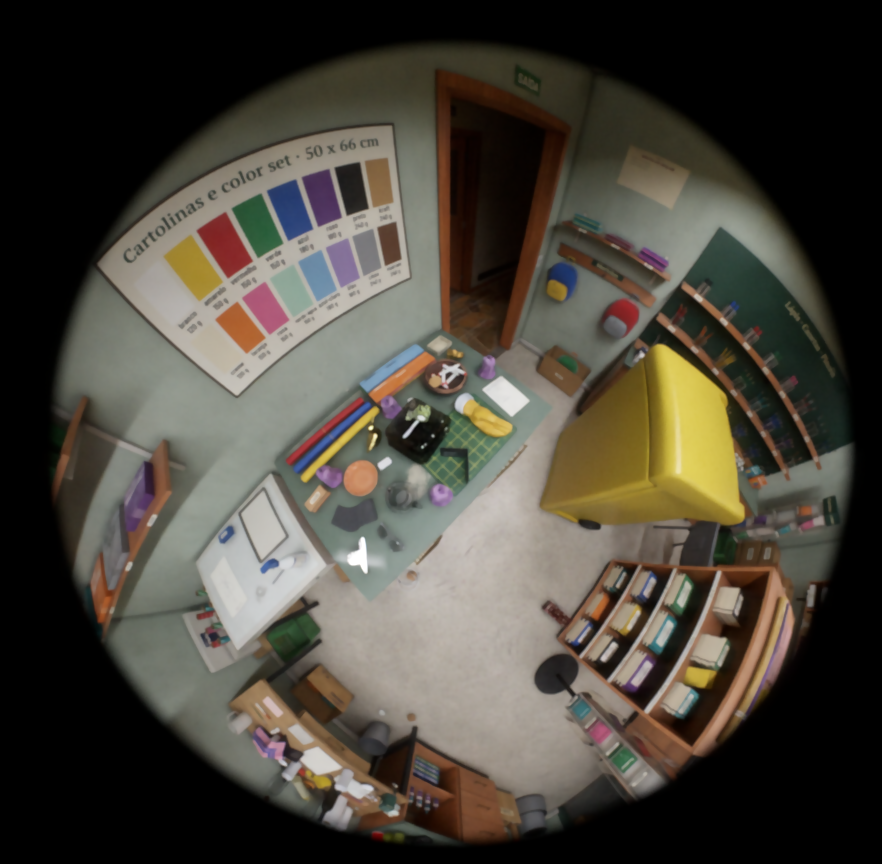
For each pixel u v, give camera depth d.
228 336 0.439
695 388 0.702
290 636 1.230
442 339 1.210
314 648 1.225
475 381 1.102
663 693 0.340
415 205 0.565
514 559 1.593
